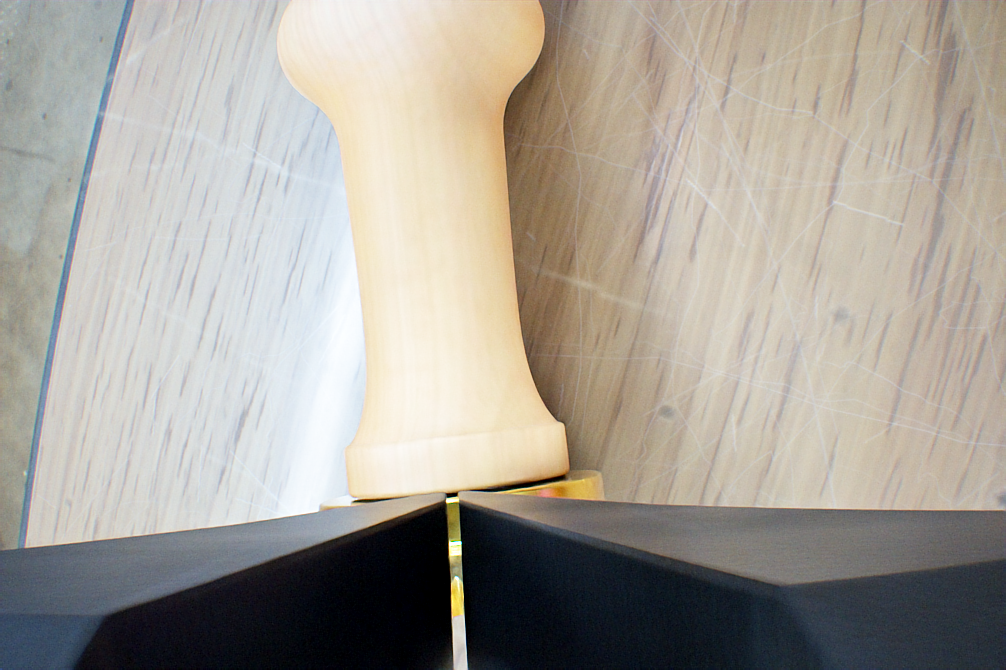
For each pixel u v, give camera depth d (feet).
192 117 0.681
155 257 0.698
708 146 0.526
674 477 0.537
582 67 0.556
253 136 0.657
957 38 0.467
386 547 0.195
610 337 0.552
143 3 0.704
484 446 0.446
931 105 0.474
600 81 0.551
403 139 0.470
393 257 0.471
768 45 0.510
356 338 0.623
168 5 0.693
